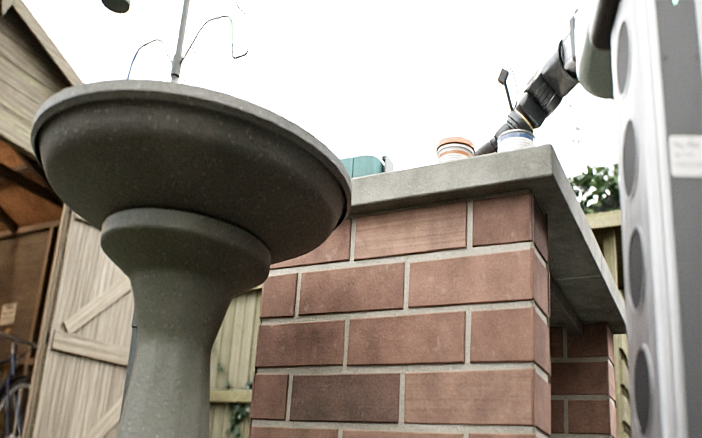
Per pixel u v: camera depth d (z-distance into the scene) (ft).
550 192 3.519
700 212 1.970
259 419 3.965
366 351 3.717
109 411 14.261
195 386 2.942
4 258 19.975
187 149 2.669
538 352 3.340
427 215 3.756
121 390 14.565
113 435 14.280
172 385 2.877
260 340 4.106
